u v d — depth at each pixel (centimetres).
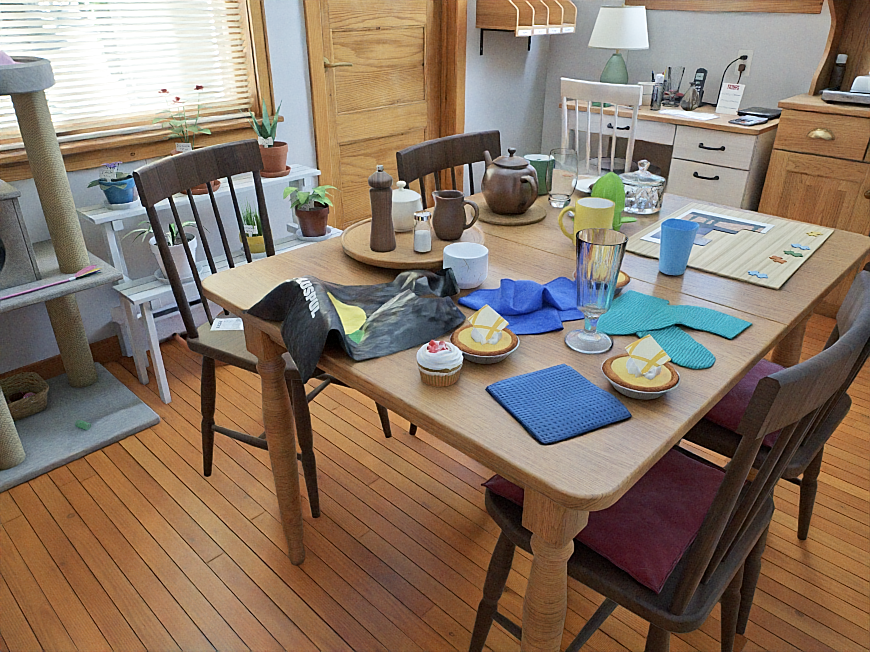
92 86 213.9
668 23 324.1
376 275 127.5
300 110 269.0
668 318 108.2
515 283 117.1
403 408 89.3
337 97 291.2
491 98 352.8
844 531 168.9
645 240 144.1
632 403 88.4
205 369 170.9
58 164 174.2
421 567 157.8
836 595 151.0
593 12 349.0
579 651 137.9
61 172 175.4
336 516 173.0
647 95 314.4
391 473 188.4
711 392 90.9
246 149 177.4
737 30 303.6
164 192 155.9
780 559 160.5
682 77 328.1
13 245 174.0
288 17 251.8
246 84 252.6
